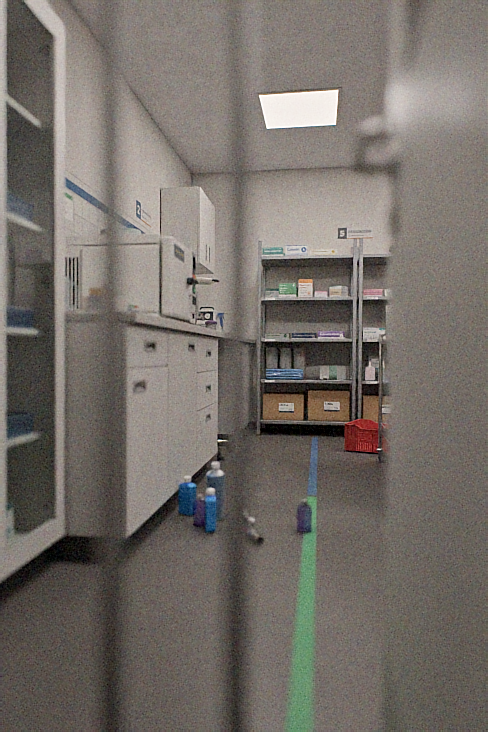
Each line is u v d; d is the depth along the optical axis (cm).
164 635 139.8
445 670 45.8
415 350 61.5
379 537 216.1
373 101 381.9
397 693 72.8
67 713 109.3
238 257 49.7
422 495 56.6
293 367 511.8
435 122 51.8
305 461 369.5
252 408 528.4
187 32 301.4
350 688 118.1
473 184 38.7
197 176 536.6
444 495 46.7
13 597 161.0
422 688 55.7
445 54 47.8
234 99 49.5
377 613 152.4
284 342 514.6
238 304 49.8
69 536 187.9
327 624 146.1
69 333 186.4
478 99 37.6
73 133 280.7
